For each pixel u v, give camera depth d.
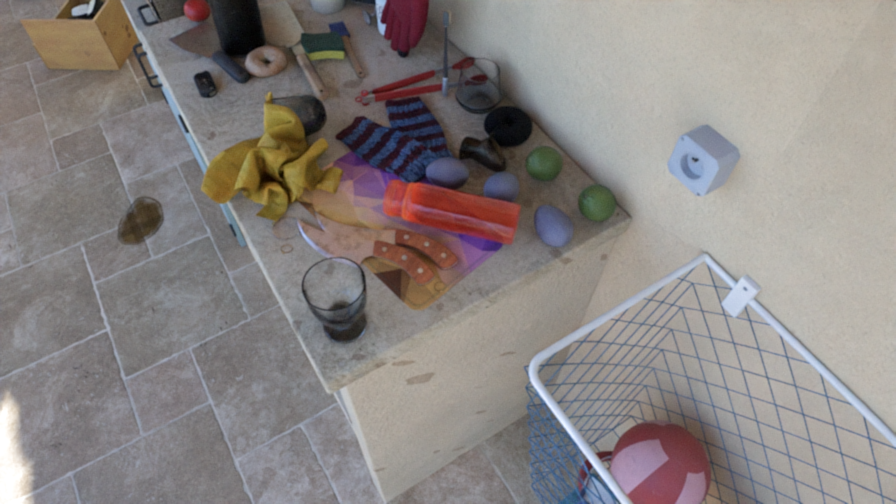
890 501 0.798
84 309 1.918
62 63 2.617
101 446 1.658
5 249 2.053
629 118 0.930
